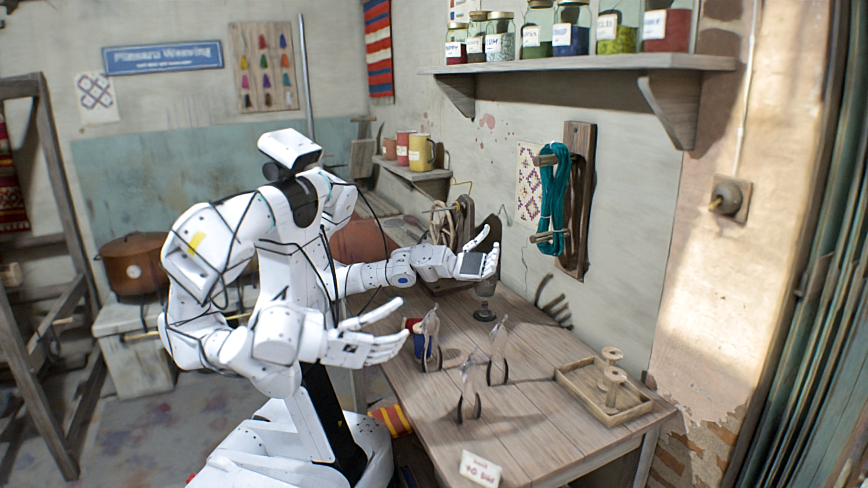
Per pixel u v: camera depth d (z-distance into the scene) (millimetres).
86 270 2291
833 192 662
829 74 603
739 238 795
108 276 2082
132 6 2127
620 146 1024
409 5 1989
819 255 702
